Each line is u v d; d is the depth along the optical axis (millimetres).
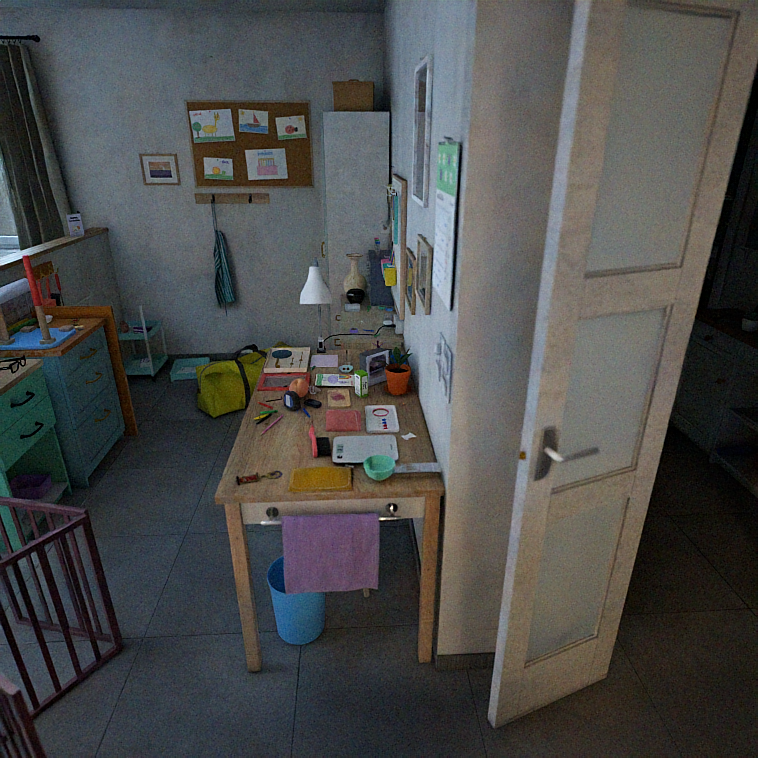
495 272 1377
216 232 4190
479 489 1646
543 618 1645
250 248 4333
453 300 1472
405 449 1877
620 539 1623
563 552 1559
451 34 1416
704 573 2386
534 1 1145
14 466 2814
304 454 1846
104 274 4154
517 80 1204
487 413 1541
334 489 1654
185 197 4150
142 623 2134
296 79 3874
